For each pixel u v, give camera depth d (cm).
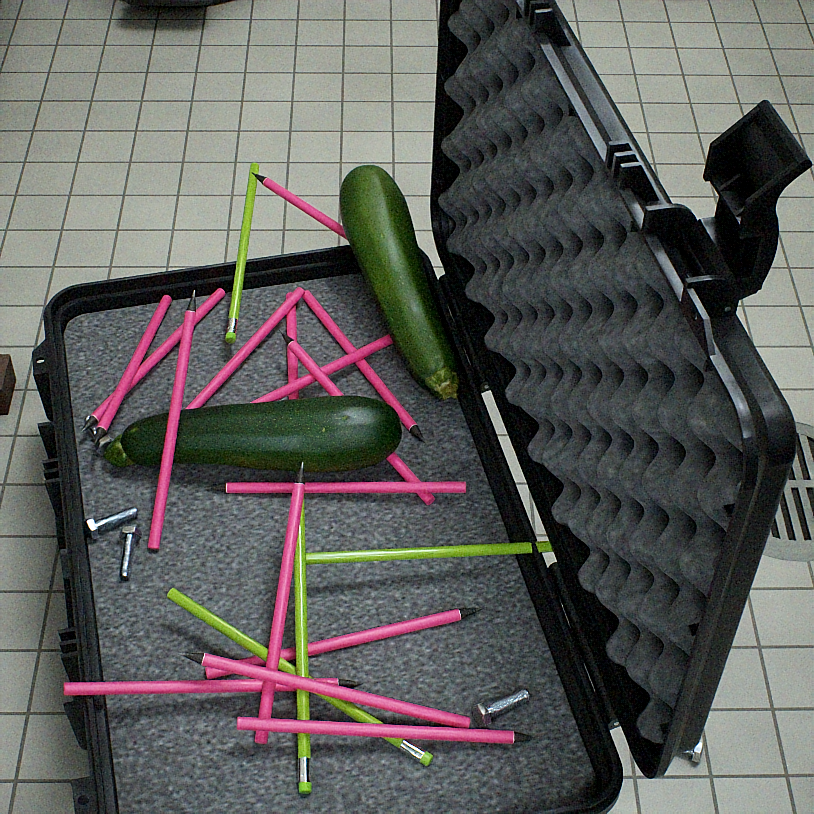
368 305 111.0
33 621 106.1
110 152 144.7
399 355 107.3
